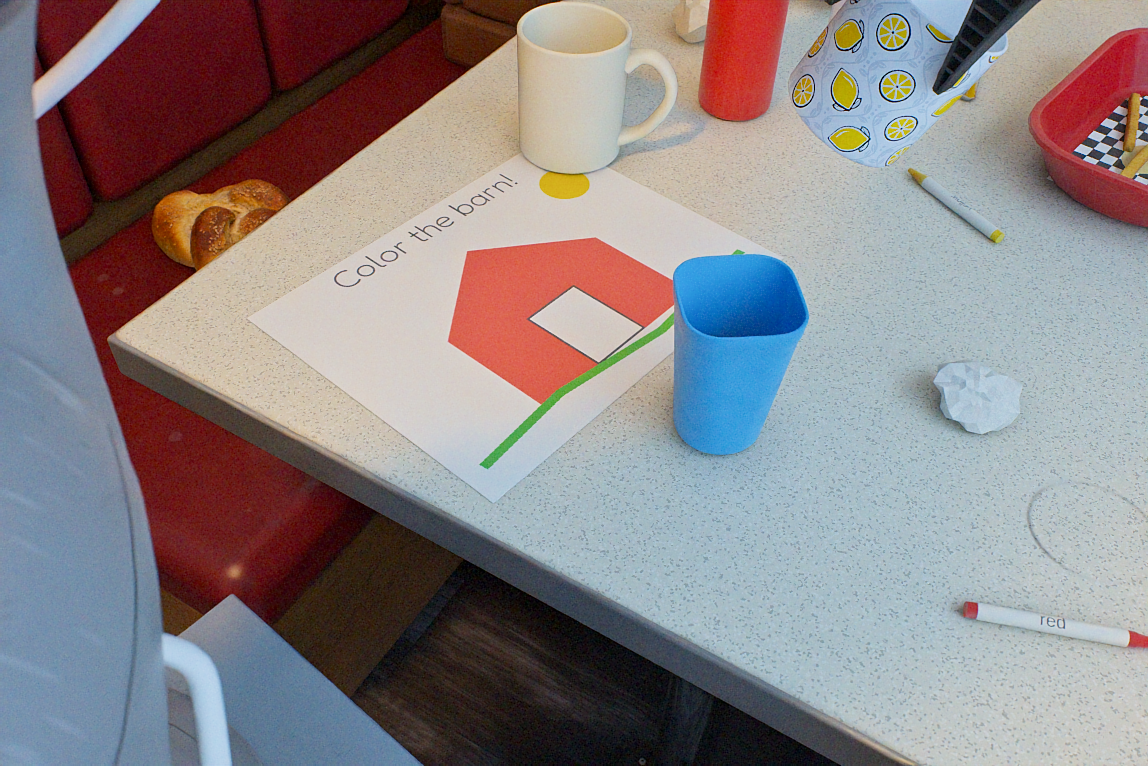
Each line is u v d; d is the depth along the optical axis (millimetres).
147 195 1296
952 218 738
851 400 615
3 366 209
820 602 519
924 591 525
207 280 678
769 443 590
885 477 575
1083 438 597
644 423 599
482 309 662
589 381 620
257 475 937
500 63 874
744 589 523
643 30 918
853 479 574
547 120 732
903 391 620
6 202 214
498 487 564
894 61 529
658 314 662
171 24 1133
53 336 233
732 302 567
